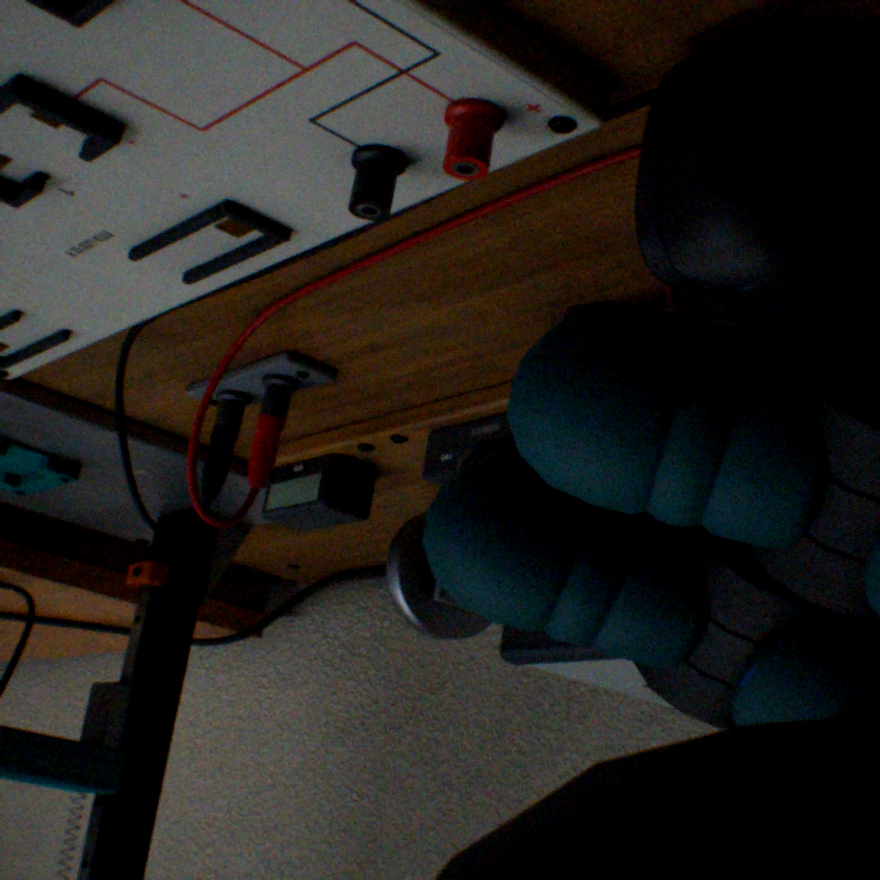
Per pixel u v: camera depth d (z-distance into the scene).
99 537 0.939
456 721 0.870
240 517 0.579
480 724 0.854
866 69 0.357
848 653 0.084
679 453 0.076
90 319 0.546
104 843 0.740
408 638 0.936
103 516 0.860
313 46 0.353
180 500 0.802
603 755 0.772
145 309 0.530
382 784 0.897
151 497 0.804
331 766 0.942
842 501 0.075
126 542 0.953
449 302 0.528
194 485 0.561
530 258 0.486
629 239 0.464
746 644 0.089
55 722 1.255
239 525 0.831
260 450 0.592
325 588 1.028
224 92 0.378
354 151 0.400
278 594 1.070
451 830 0.835
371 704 0.937
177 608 0.791
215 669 1.094
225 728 1.052
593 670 0.482
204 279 0.498
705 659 0.092
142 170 0.426
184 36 0.354
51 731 1.255
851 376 0.076
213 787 1.033
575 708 0.802
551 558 0.090
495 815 0.814
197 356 0.612
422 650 0.921
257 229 0.447
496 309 0.530
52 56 0.369
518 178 0.434
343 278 0.519
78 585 0.916
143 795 0.748
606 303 0.086
